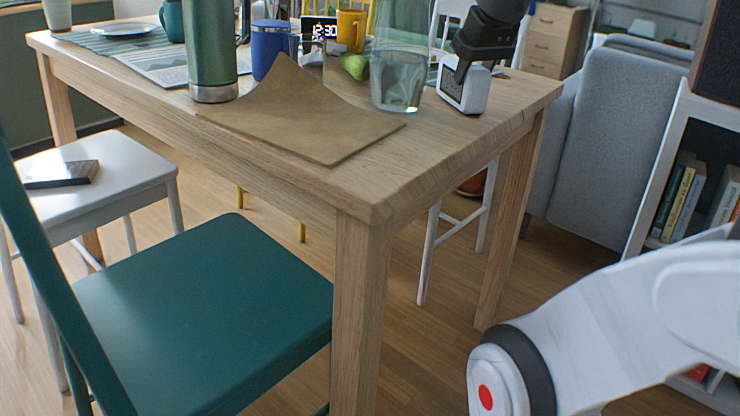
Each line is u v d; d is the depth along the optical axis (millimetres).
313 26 1287
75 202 1019
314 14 1910
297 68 773
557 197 1718
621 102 1455
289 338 725
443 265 1725
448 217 1611
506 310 1532
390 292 1565
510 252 1278
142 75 858
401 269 1682
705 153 1330
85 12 2257
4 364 1141
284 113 715
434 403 1193
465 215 2068
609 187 1570
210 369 659
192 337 708
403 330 1415
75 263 1548
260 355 690
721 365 281
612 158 1533
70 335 422
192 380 639
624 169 1518
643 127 1432
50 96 1269
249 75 911
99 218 1067
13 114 2114
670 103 1357
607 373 412
